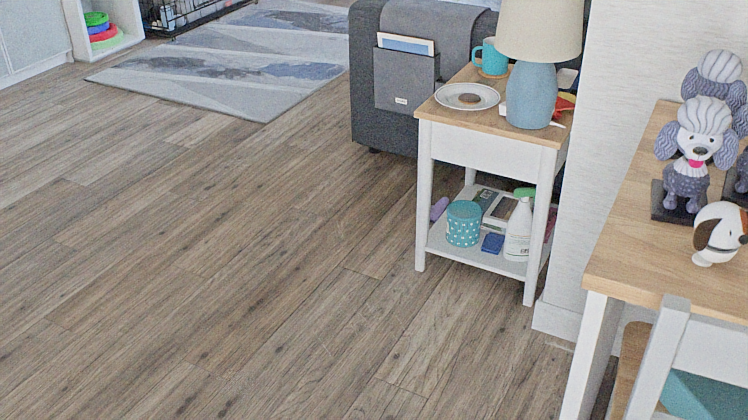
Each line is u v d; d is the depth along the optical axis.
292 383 1.705
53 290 2.025
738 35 1.255
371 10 2.329
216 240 2.234
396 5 2.295
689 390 0.997
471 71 2.006
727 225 0.856
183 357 1.785
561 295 1.772
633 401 0.764
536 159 1.688
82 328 1.883
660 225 0.990
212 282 2.049
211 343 1.829
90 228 2.304
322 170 2.614
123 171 2.634
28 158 2.741
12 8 3.248
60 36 3.539
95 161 2.708
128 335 1.858
